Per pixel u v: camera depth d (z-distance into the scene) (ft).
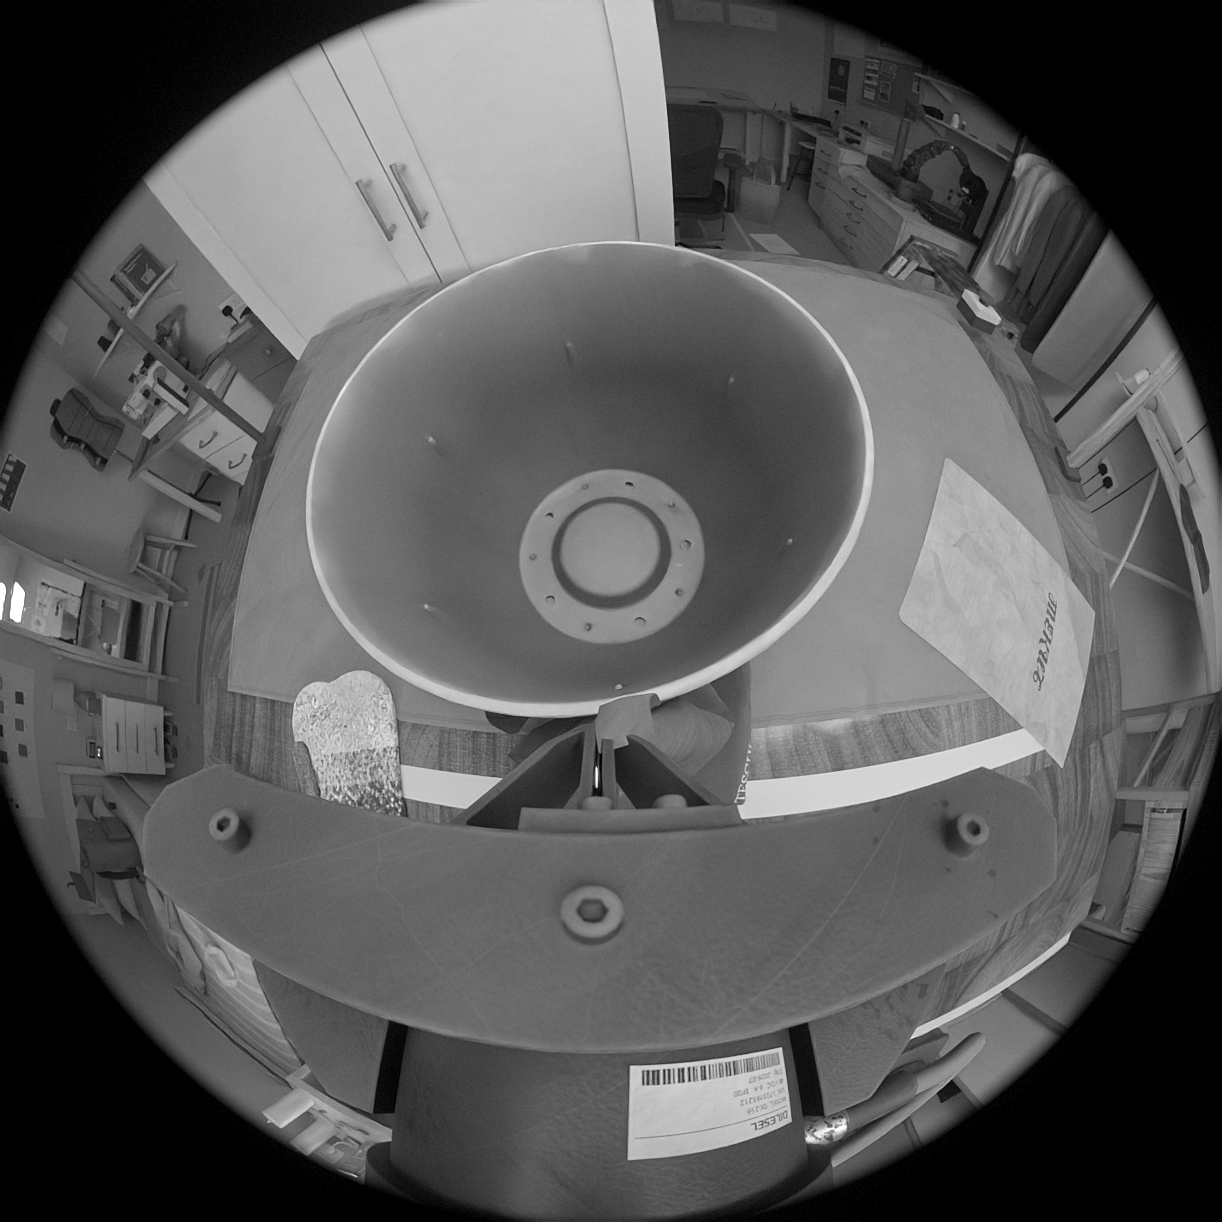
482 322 0.838
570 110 1.000
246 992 1.536
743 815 1.097
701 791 0.247
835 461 0.622
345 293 2.072
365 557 0.723
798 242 5.541
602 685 0.890
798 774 1.105
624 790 0.332
